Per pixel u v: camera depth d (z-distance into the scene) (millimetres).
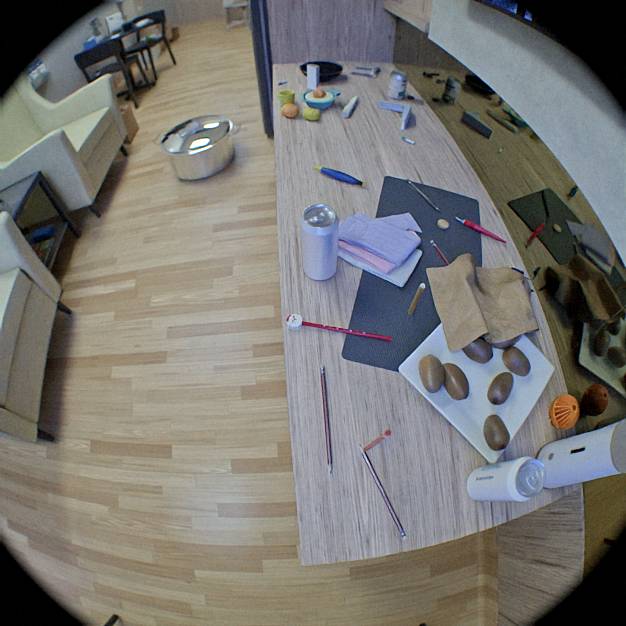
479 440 511
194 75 2444
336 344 624
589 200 387
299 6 976
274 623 753
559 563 444
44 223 1611
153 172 1709
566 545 444
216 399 1121
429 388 523
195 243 1433
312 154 881
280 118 986
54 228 1368
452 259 700
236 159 1703
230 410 1103
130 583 791
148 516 925
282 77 1169
